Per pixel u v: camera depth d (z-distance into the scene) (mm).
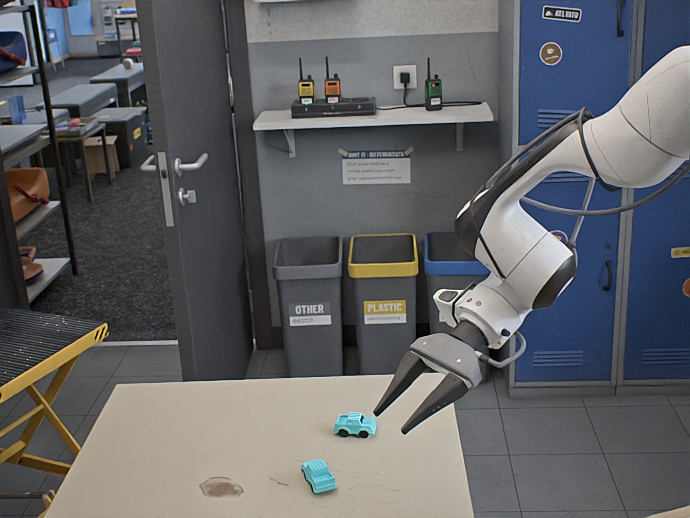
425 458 1563
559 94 2789
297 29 3275
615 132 1102
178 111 2530
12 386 2159
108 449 1644
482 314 1288
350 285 3609
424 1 3216
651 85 1068
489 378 3381
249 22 3276
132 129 6892
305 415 1725
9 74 4119
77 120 6194
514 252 1234
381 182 3453
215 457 1600
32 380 2219
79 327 2441
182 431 1691
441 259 3503
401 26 3251
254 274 3601
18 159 4067
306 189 3481
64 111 6574
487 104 3278
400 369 1315
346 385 1831
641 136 1079
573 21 2698
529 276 1231
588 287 3059
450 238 3473
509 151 2984
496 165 3407
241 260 3491
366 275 3189
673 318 3080
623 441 2926
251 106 3368
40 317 2520
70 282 4581
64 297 4388
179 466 1579
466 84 3309
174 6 2524
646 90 1073
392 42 3272
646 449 2874
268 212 3522
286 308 3259
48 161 6769
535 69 2798
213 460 1592
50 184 6514
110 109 7145
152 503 1478
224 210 3173
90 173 6532
